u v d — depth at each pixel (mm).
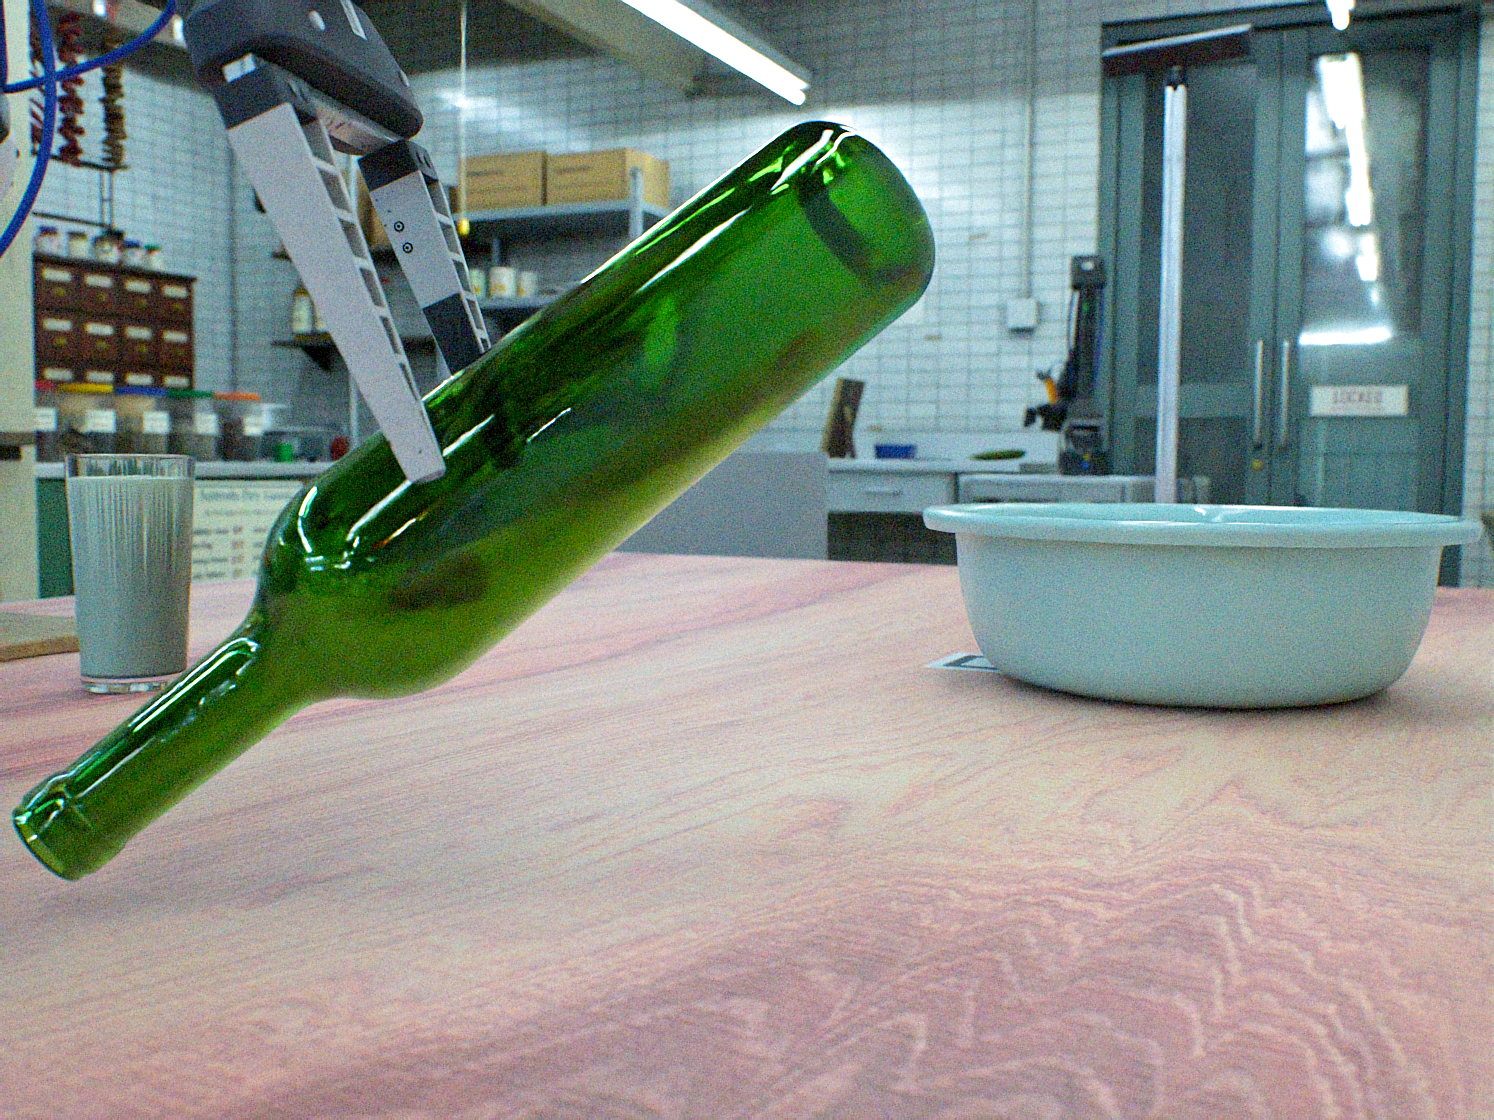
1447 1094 298
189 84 5538
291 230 385
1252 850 487
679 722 713
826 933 398
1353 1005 347
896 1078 305
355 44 432
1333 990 357
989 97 4444
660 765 614
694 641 1026
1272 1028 333
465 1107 289
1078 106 4331
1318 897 434
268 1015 335
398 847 481
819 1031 330
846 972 368
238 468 3396
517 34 5150
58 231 4770
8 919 400
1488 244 3888
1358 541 696
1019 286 4441
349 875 448
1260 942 393
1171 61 1580
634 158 4661
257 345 5749
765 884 444
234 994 348
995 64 4430
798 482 2556
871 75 4601
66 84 2859
